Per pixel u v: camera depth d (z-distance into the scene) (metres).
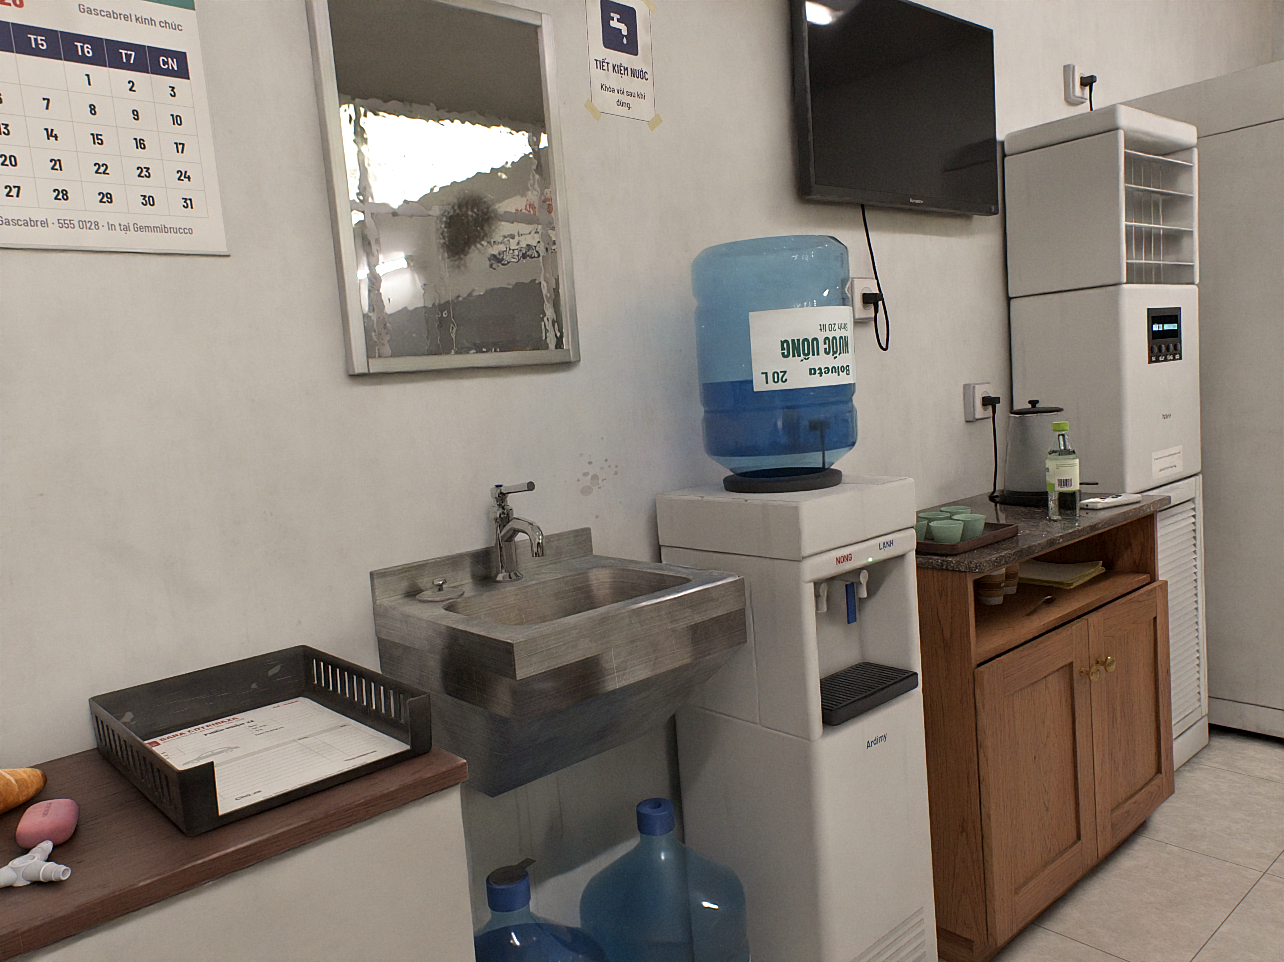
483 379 1.494
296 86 1.292
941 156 2.218
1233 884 2.067
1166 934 1.910
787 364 1.512
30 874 0.816
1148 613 2.189
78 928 0.776
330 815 0.911
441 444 1.447
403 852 0.973
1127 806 2.132
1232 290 2.661
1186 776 2.580
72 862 0.853
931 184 2.194
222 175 1.232
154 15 1.171
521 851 1.563
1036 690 1.861
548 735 1.218
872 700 1.555
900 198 2.115
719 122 1.828
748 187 1.886
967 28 2.275
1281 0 3.843
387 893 0.963
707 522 1.595
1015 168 2.479
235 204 1.243
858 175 2.011
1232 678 2.783
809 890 1.528
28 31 1.088
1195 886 2.068
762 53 1.903
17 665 1.098
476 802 1.504
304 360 1.306
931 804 1.825
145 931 0.817
